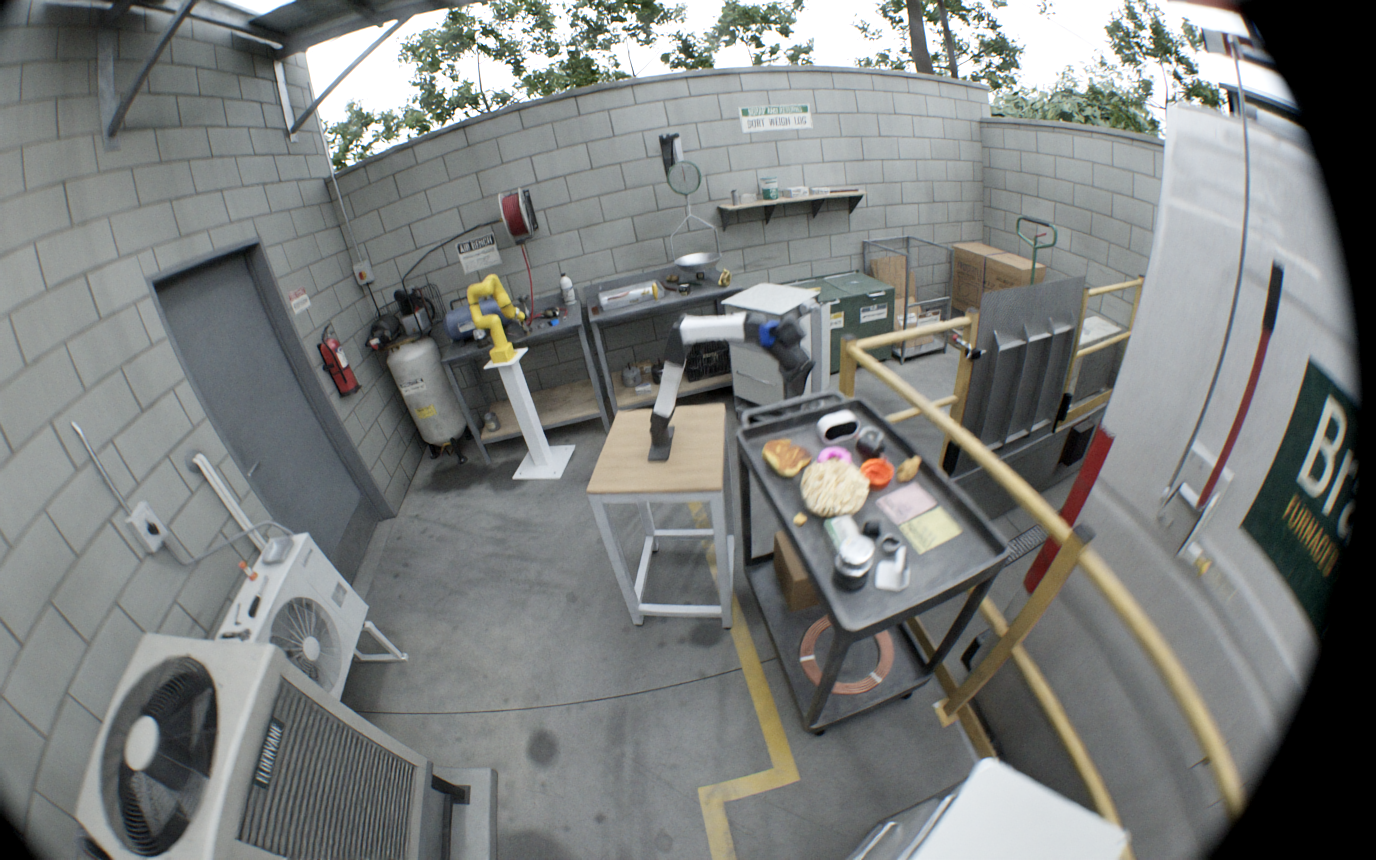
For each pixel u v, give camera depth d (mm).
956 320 1560
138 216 949
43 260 492
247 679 589
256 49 1526
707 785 1147
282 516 1870
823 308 2306
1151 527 510
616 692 1548
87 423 729
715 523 1355
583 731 1418
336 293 2607
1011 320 1576
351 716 821
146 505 913
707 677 1531
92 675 472
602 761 1297
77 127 483
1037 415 1908
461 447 3493
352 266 2861
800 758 1145
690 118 2658
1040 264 2487
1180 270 382
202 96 1189
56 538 513
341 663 1390
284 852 401
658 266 3192
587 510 2547
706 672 1547
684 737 1328
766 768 1149
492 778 1229
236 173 1576
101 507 738
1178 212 347
